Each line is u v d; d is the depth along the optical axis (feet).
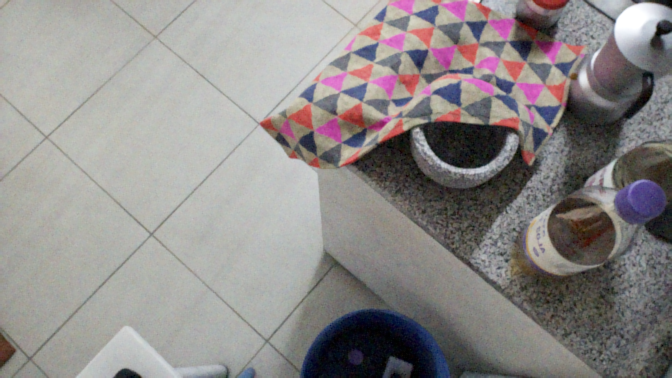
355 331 5.044
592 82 2.410
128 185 5.516
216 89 5.808
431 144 2.491
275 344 5.109
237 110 5.745
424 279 3.316
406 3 2.744
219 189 5.512
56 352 5.078
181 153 5.611
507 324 2.793
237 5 6.086
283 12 6.066
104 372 2.696
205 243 5.362
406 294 4.115
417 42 2.606
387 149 2.567
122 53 5.917
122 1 6.090
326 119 2.548
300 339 5.123
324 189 3.331
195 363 5.061
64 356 5.069
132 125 5.691
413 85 2.619
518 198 2.507
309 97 2.590
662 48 2.115
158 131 5.675
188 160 5.592
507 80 2.639
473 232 2.463
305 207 5.468
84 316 5.169
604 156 2.565
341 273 5.294
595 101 2.452
